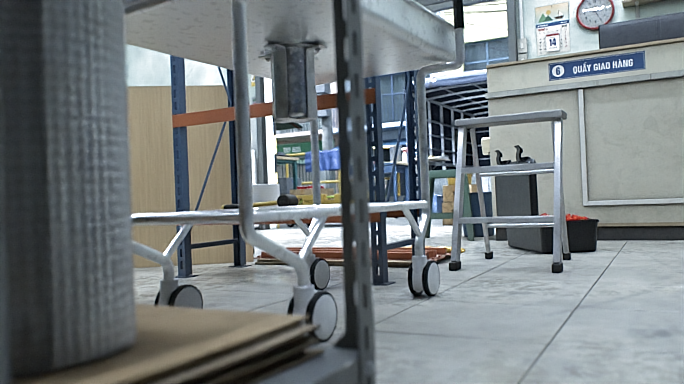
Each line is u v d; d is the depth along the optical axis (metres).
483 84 8.752
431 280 1.744
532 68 3.553
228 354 0.602
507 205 3.095
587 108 3.428
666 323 1.299
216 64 1.712
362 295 0.710
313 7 1.238
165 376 0.527
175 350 0.590
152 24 1.310
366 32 1.441
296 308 1.231
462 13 1.745
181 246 2.463
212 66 6.688
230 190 2.985
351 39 0.712
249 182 1.088
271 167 6.448
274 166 6.498
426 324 1.385
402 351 1.153
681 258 2.436
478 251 3.062
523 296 1.702
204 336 0.647
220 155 2.981
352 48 0.713
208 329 0.682
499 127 3.666
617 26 3.523
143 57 7.189
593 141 3.415
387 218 8.165
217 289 2.079
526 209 2.847
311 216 1.266
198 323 0.720
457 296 1.745
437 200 8.821
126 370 0.520
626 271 2.124
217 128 2.981
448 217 3.807
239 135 1.086
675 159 3.223
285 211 1.187
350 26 0.711
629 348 1.110
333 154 9.042
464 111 11.032
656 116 3.263
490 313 1.481
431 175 3.851
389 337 1.271
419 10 1.575
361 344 0.703
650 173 3.280
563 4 4.924
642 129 3.296
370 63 1.777
